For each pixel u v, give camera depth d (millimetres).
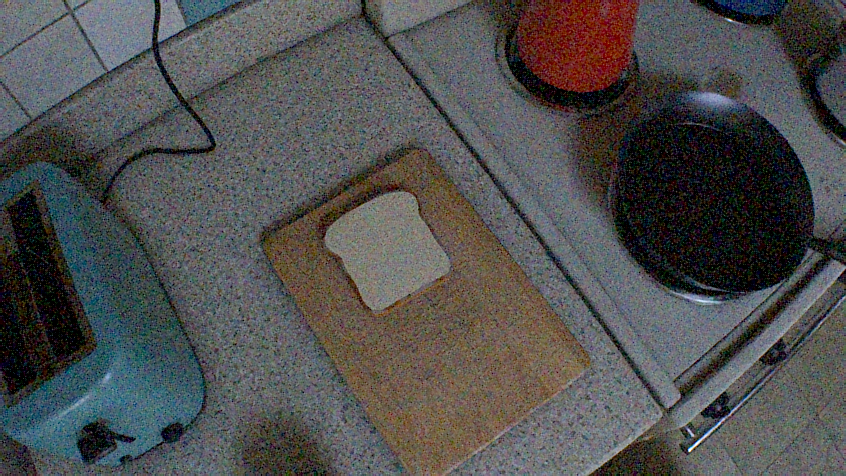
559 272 636
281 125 700
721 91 759
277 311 611
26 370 435
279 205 659
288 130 698
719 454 1409
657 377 591
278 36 717
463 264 617
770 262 634
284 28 712
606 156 710
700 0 820
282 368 587
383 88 724
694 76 767
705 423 720
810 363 1506
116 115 652
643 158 683
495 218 658
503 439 565
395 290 591
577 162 706
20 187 456
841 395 1465
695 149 691
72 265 429
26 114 572
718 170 680
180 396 501
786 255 619
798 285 648
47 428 382
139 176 670
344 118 706
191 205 656
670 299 640
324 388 581
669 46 787
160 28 609
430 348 582
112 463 505
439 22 788
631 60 764
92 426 411
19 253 431
